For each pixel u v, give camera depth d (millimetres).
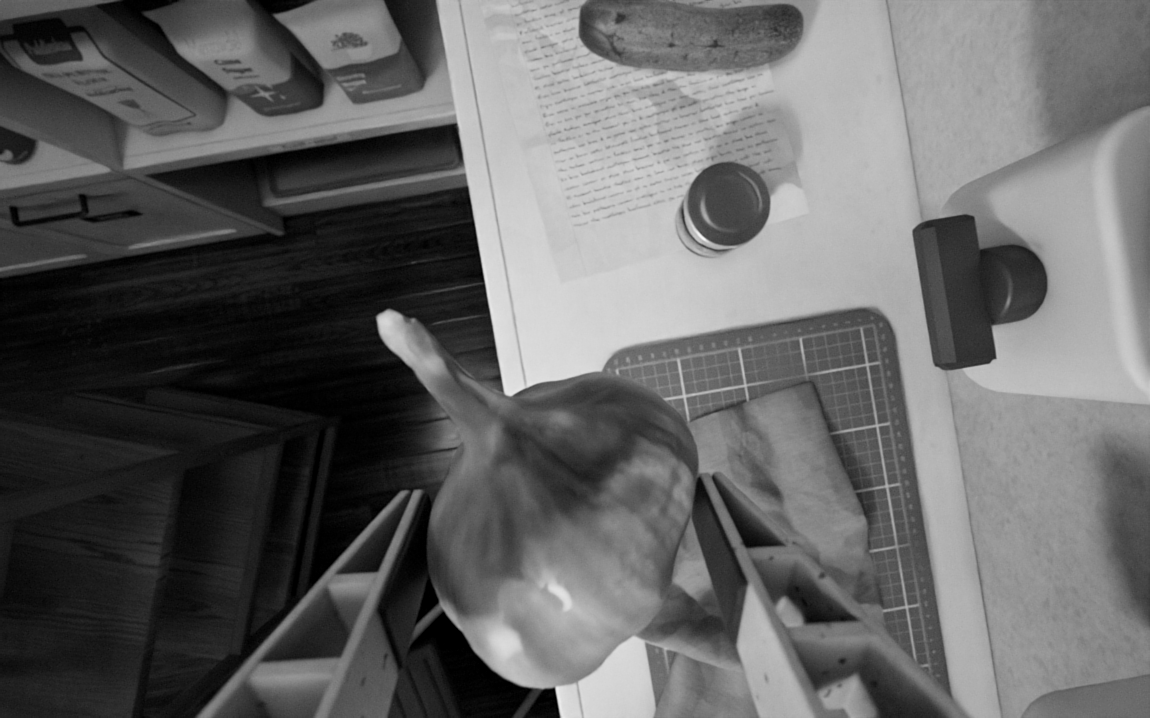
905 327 383
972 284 164
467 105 378
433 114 794
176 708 837
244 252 1231
